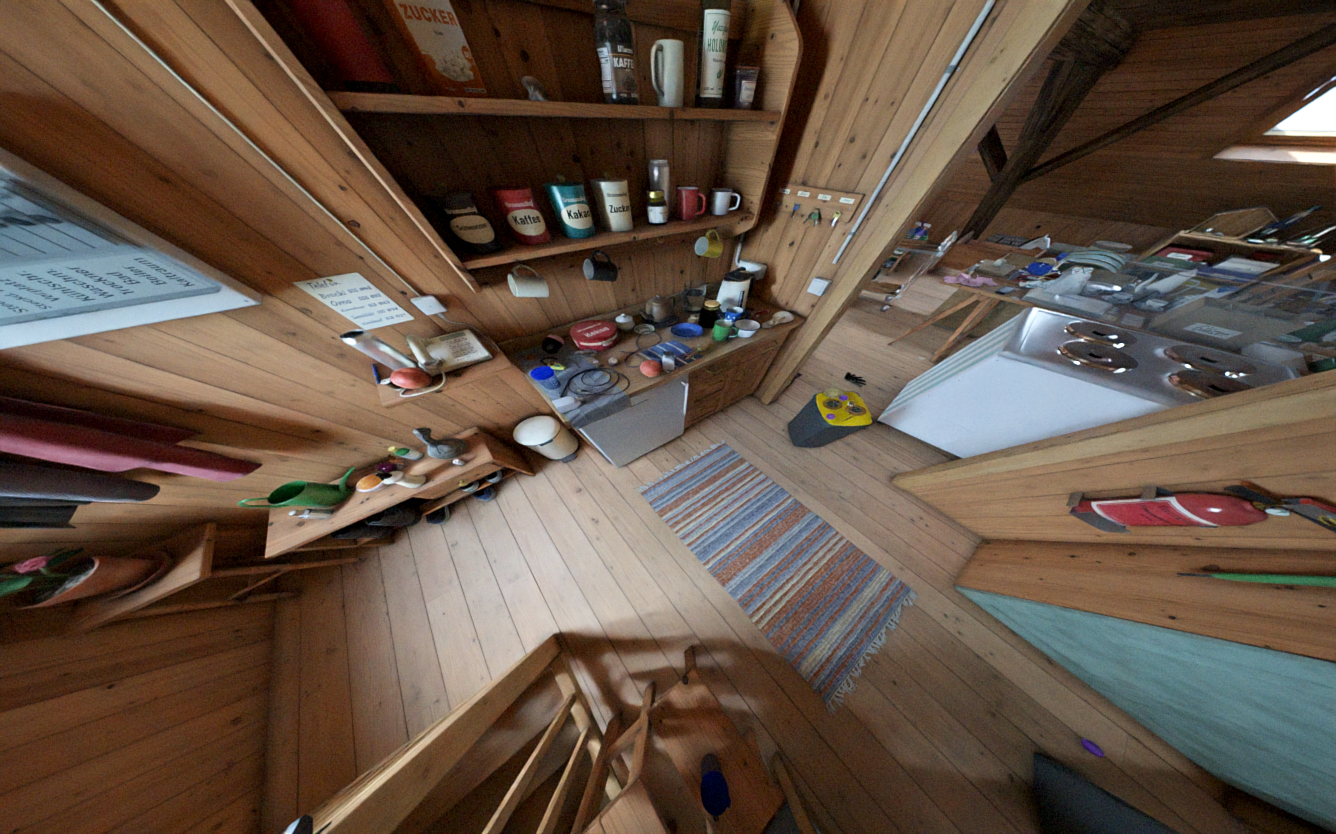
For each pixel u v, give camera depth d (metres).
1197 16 1.668
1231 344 1.321
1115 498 0.825
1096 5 1.426
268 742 0.880
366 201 0.569
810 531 1.351
